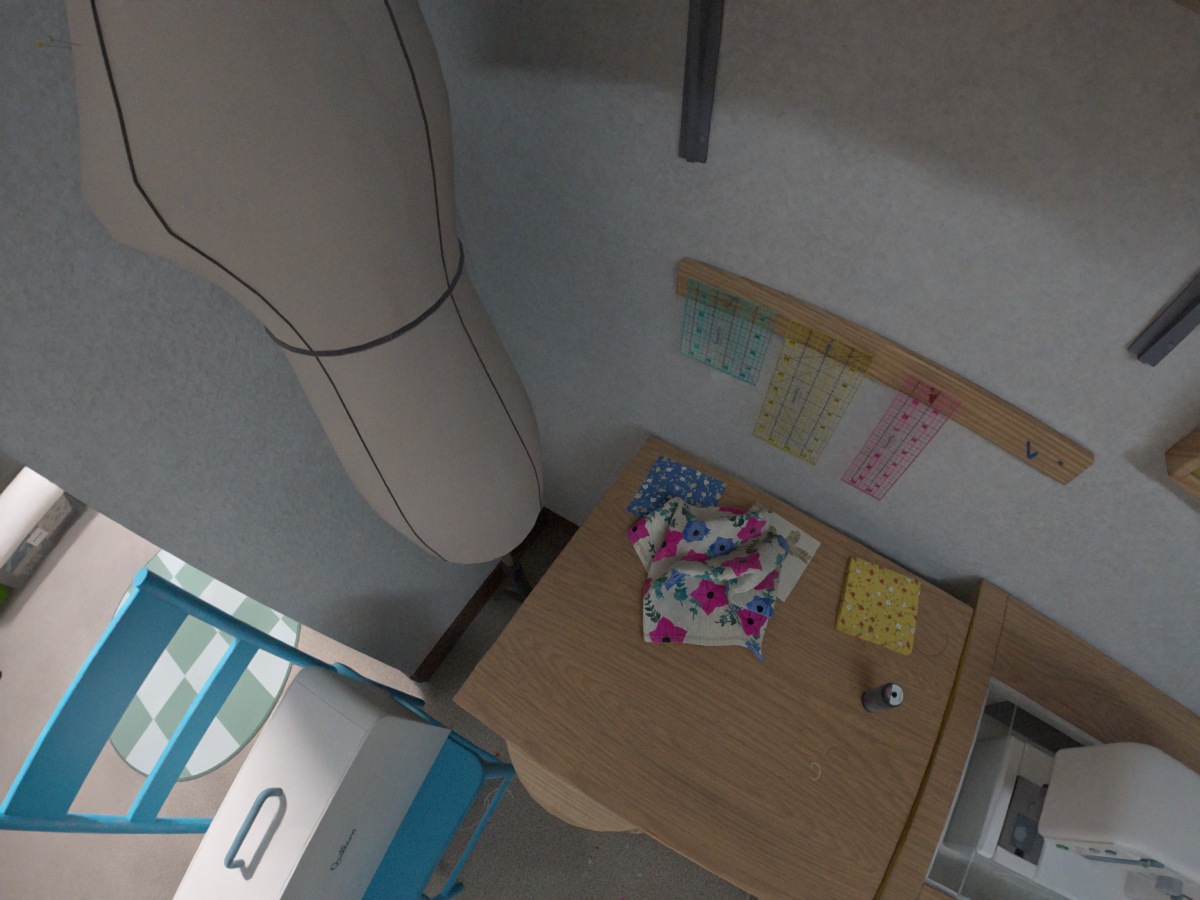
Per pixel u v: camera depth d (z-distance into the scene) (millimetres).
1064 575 534
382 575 914
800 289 466
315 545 713
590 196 500
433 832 726
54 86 173
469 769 777
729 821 490
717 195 425
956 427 483
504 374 448
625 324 654
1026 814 476
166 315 358
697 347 581
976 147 267
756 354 574
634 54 336
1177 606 438
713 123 363
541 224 572
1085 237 265
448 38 385
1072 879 433
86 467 346
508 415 453
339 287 255
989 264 332
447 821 735
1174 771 310
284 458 584
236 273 220
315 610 777
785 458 700
